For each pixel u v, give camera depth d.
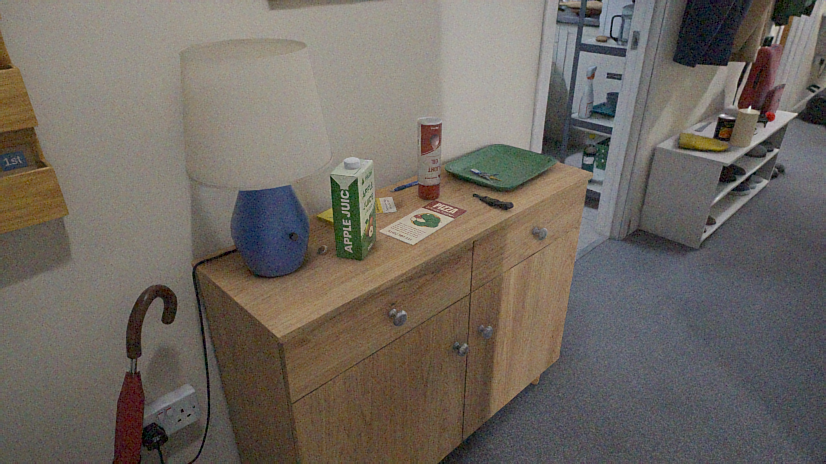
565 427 1.718
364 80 1.275
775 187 3.364
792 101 4.529
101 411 1.094
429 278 1.139
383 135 1.379
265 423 1.127
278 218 0.982
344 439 1.124
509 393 1.636
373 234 1.139
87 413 1.074
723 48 2.386
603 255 2.652
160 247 1.062
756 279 2.457
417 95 1.415
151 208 1.023
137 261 1.039
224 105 0.827
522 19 1.614
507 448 1.648
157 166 1.004
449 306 1.235
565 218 1.495
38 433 1.019
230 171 0.863
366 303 1.024
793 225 2.917
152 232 1.041
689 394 1.839
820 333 2.119
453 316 1.259
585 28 3.645
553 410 1.780
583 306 2.284
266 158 0.863
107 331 1.045
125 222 0.998
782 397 1.824
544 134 4.237
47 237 0.915
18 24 0.791
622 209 2.704
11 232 0.875
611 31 2.740
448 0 1.376
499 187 1.363
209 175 0.877
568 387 1.872
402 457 1.317
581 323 2.183
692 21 2.299
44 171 0.830
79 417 1.065
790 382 1.886
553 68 3.920
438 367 1.291
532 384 1.885
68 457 1.078
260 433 1.179
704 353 2.021
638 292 2.372
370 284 1.021
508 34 1.592
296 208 1.012
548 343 1.716
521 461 1.607
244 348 1.060
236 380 1.176
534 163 1.557
